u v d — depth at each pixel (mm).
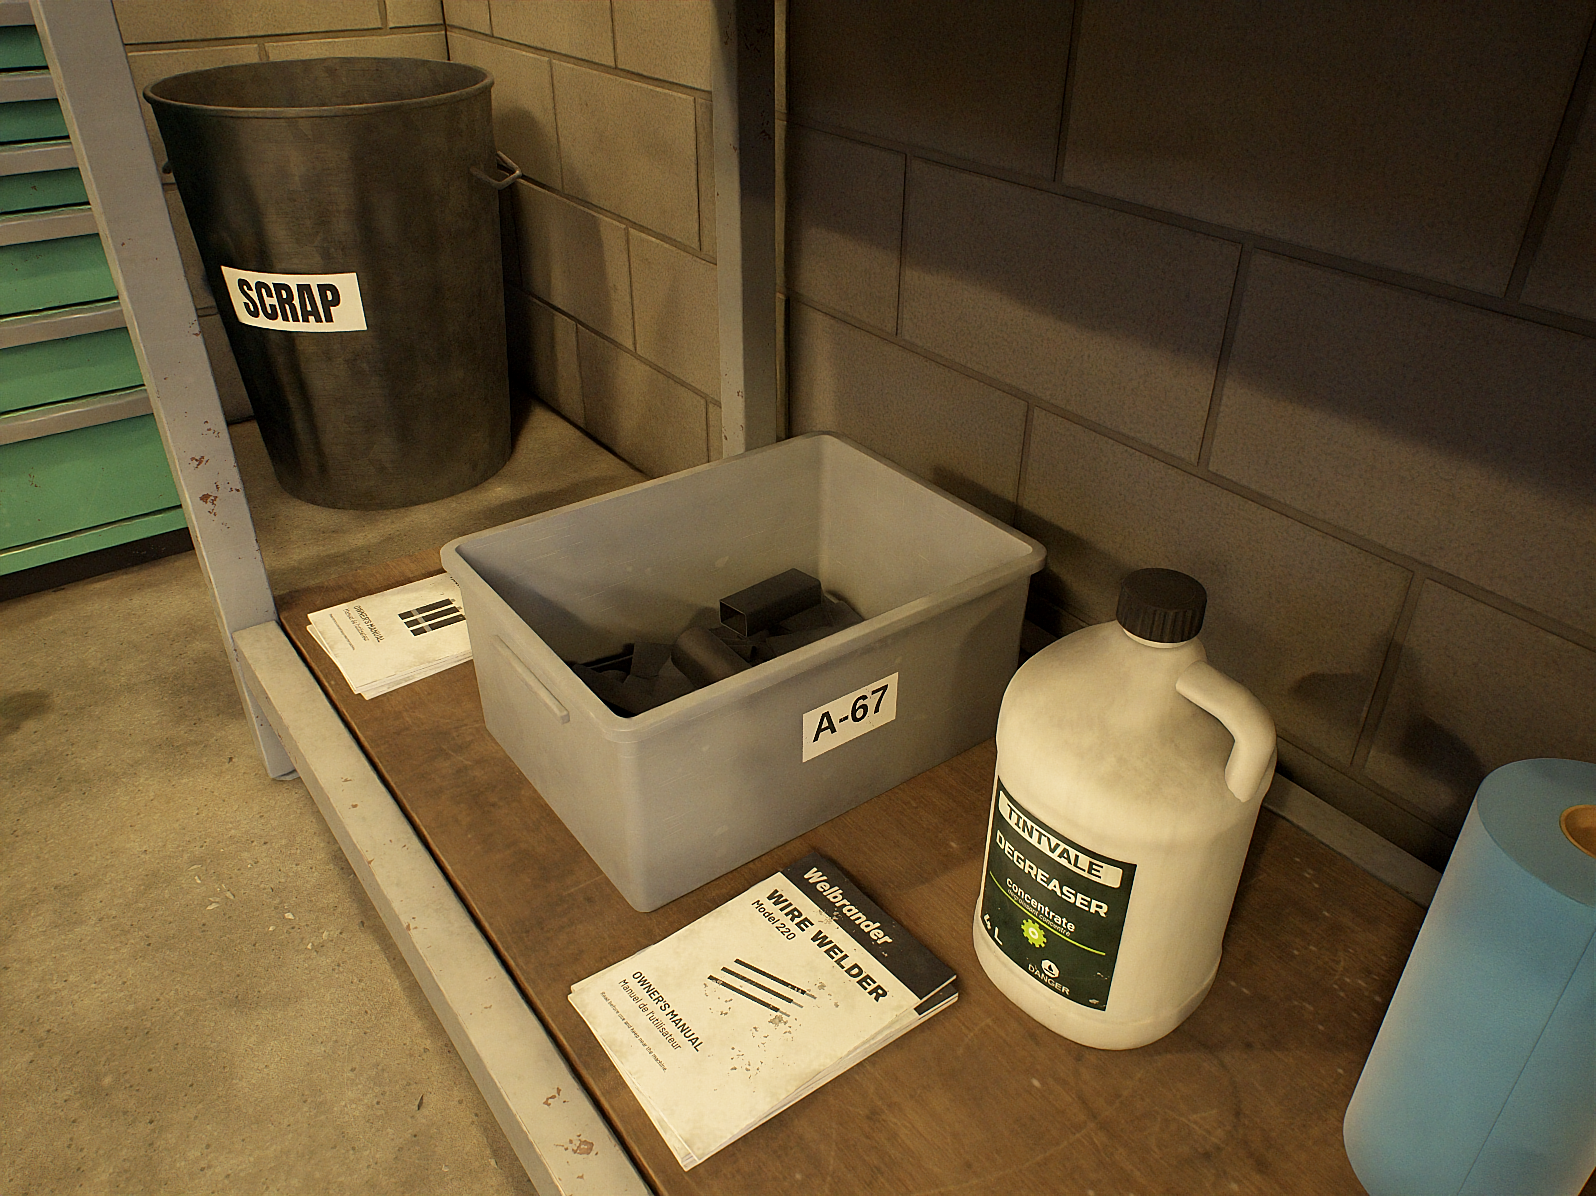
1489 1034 573
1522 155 737
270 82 1795
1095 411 1088
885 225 1243
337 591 1217
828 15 1213
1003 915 757
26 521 1496
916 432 1307
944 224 1171
